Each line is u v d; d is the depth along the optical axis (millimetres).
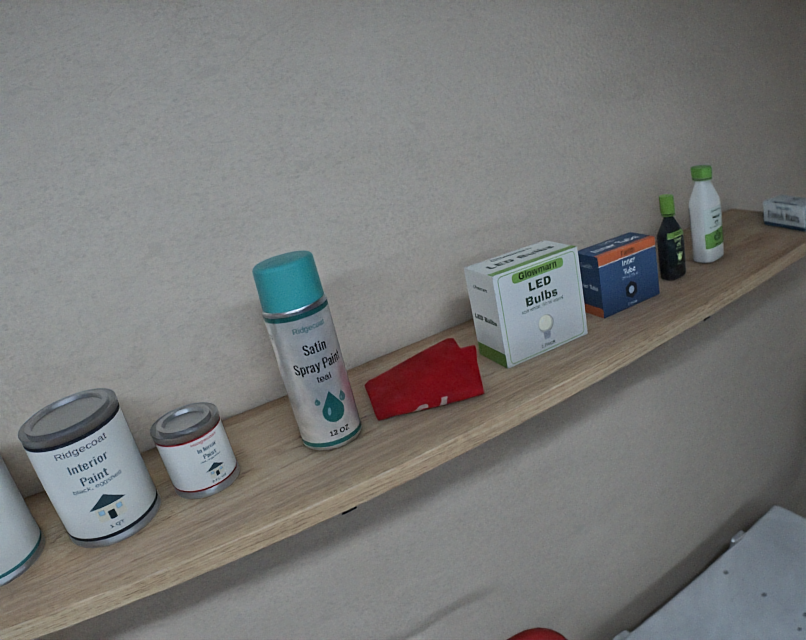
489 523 1002
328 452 623
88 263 643
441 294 865
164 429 578
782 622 1007
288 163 729
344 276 793
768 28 1137
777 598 1070
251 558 810
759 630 1013
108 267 654
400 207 809
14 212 591
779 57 1173
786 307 1351
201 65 655
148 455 697
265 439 678
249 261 731
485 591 1037
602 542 1167
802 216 908
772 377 1380
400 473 574
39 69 570
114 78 612
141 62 622
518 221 902
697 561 1396
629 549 1222
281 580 839
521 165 885
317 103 729
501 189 877
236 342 744
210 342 728
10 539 492
